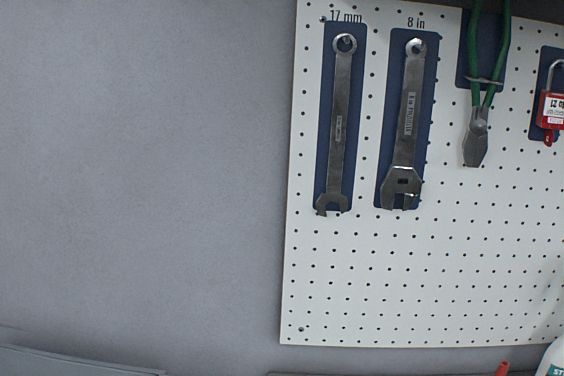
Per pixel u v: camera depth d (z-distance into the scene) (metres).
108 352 0.760
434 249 0.637
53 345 0.765
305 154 0.597
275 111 0.597
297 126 0.584
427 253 0.640
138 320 0.729
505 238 0.627
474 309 0.672
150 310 0.719
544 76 0.542
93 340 0.752
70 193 0.653
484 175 0.595
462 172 0.595
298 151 0.596
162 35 0.568
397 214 0.621
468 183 0.600
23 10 0.558
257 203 0.644
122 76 0.588
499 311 0.672
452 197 0.608
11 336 0.767
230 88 0.589
